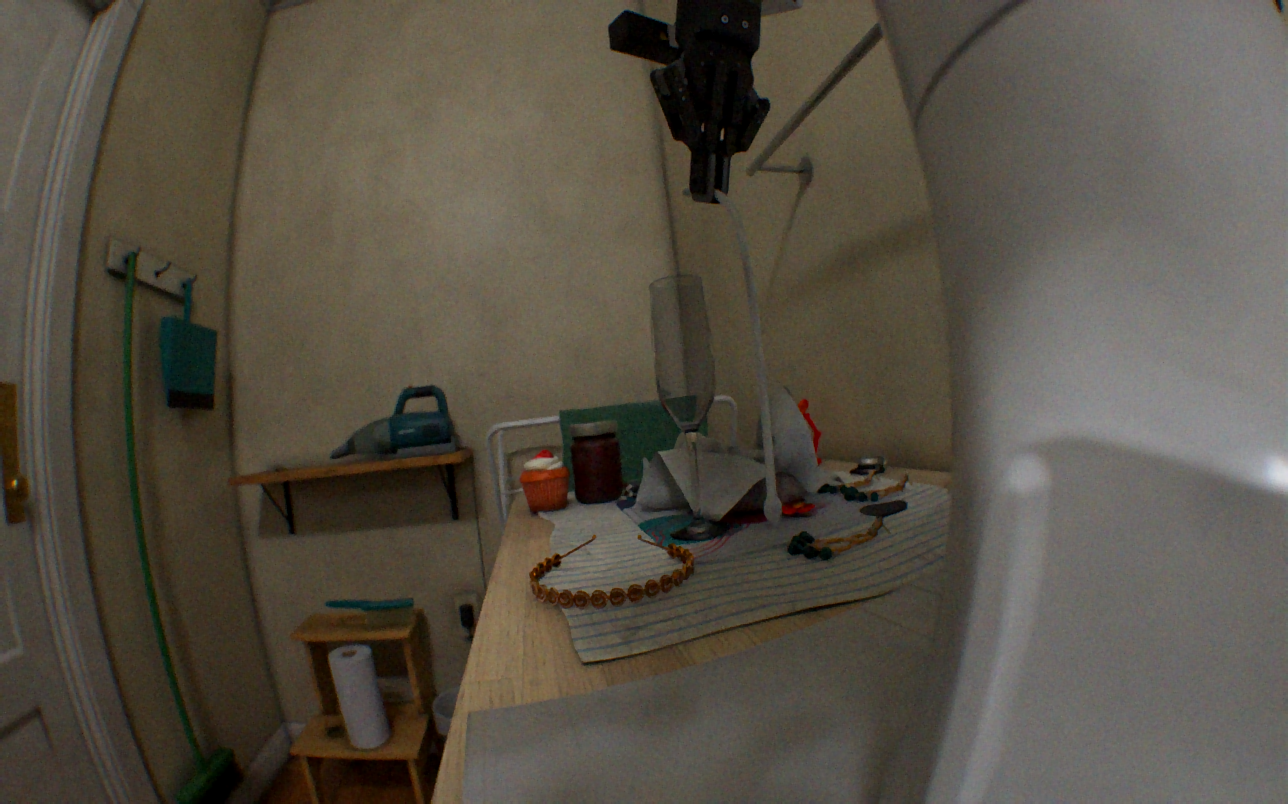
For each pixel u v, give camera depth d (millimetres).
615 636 270
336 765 1249
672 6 1343
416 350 1462
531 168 1553
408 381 1454
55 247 484
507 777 126
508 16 1553
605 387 1575
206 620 1005
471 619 1394
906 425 638
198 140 1048
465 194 1508
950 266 80
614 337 1587
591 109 1601
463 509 1473
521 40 1560
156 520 862
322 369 1396
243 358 1333
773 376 1041
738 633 256
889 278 642
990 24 51
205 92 1035
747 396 1184
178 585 908
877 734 121
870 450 727
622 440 1037
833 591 282
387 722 1100
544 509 692
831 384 824
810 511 484
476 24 1528
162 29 725
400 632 1197
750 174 806
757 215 1026
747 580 333
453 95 1507
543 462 697
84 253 599
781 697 155
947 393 552
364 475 1413
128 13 544
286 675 1310
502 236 1528
